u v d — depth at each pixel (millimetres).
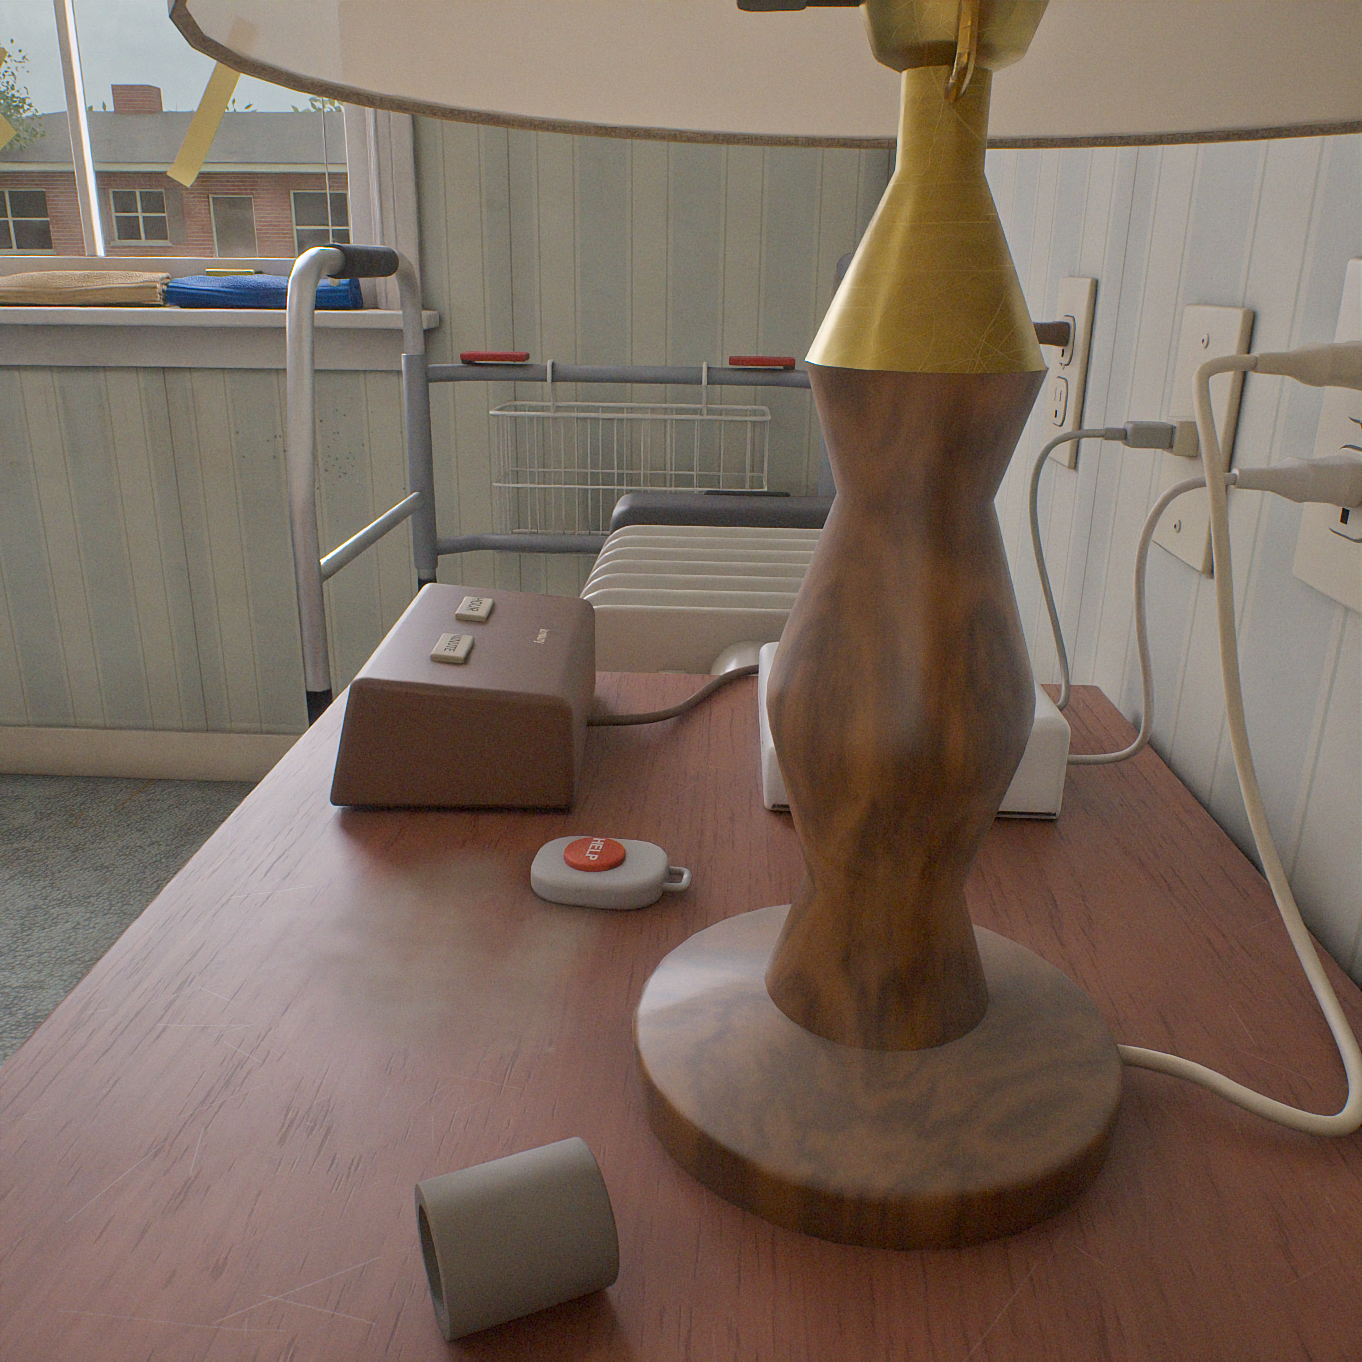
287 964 373
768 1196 273
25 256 1734
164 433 1769
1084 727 578
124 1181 284
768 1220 275
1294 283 457
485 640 517
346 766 468
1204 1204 282
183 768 1936
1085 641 712
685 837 461
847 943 294
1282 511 463
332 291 1646
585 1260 240
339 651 1871
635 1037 316
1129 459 642
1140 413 626
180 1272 259
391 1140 299
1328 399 418
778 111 380
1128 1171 292
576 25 342
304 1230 271
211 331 1703
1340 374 378
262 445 1768
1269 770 468
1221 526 368
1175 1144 302
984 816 281
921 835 275
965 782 269
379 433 1755
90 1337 242
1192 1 335
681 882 414
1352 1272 263
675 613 731
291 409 1089
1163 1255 267
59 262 1734
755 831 467
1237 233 510
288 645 1871
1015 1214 270
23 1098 311
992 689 265
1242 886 430
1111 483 671
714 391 1716
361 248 1231
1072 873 438
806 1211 269
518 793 473
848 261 1209
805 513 986
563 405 1708
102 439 1775
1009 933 397
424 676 467
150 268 1732
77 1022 343
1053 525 788
